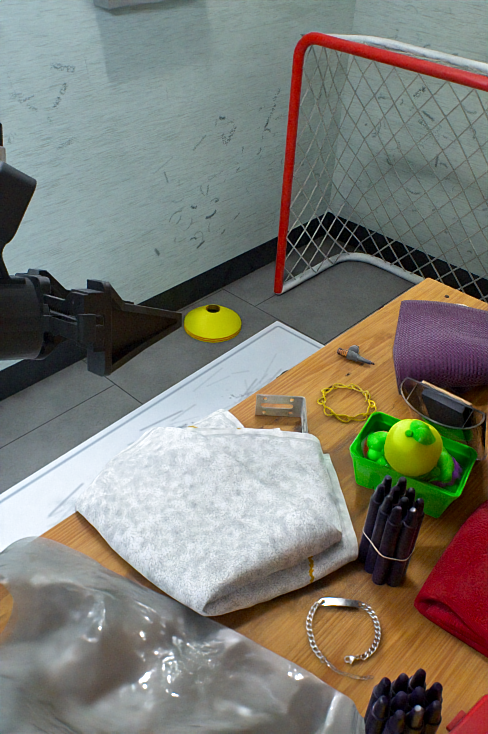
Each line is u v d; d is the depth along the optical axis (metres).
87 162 1.835
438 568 0.631
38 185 1.757
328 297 2.499
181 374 2.121
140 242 2.113
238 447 0.716
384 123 2.465
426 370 0.804
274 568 0.609
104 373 0.449
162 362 2.163
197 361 2.175
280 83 2.250
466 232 2.277
